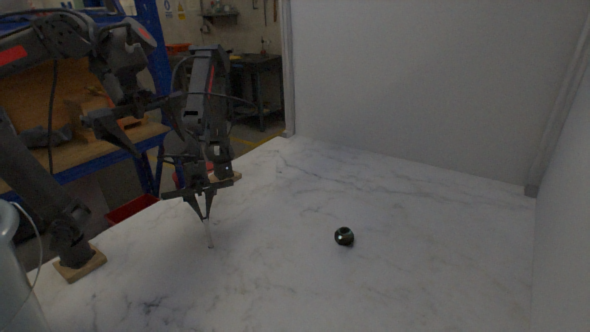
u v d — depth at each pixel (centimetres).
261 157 119.2
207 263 71.2
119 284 67.0
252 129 402.1
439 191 92.6
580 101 67.5
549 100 81.2
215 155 95.5
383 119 110.7
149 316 59.6
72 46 48.9
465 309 57.6
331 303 60.1
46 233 230.3
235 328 56.5
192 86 81.3
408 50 96.6
